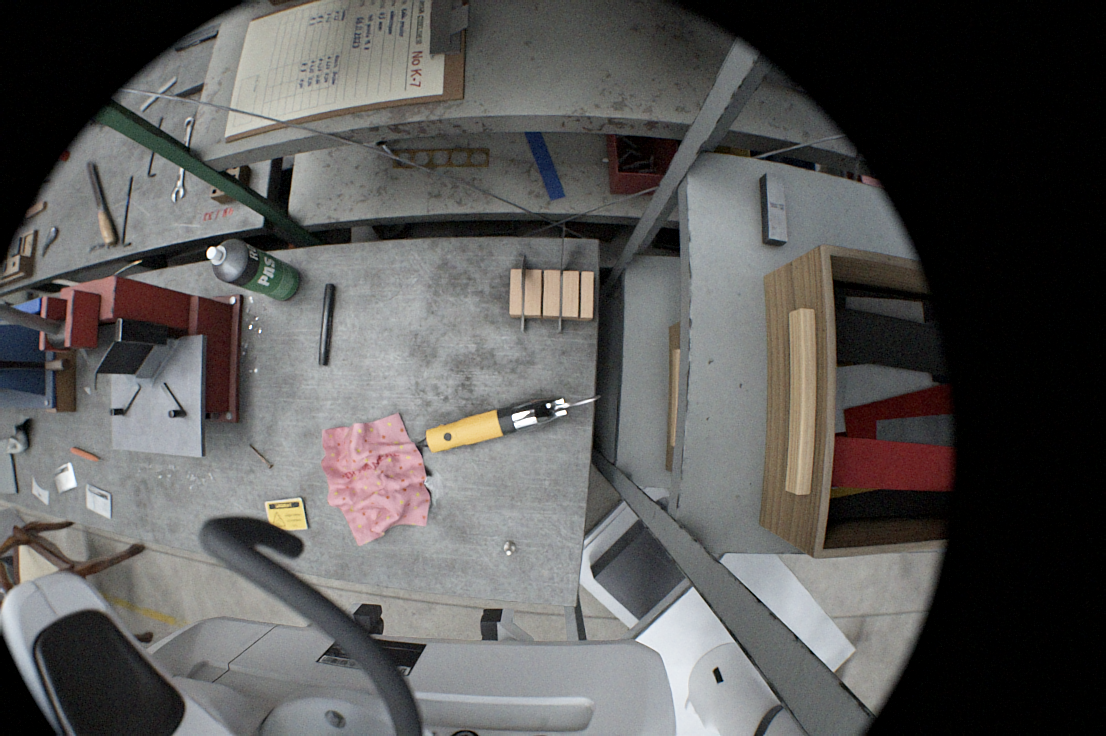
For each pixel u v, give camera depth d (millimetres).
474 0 397
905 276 259
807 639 634
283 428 765
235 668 145
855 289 323
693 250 361
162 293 593
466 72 412
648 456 712
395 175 713
